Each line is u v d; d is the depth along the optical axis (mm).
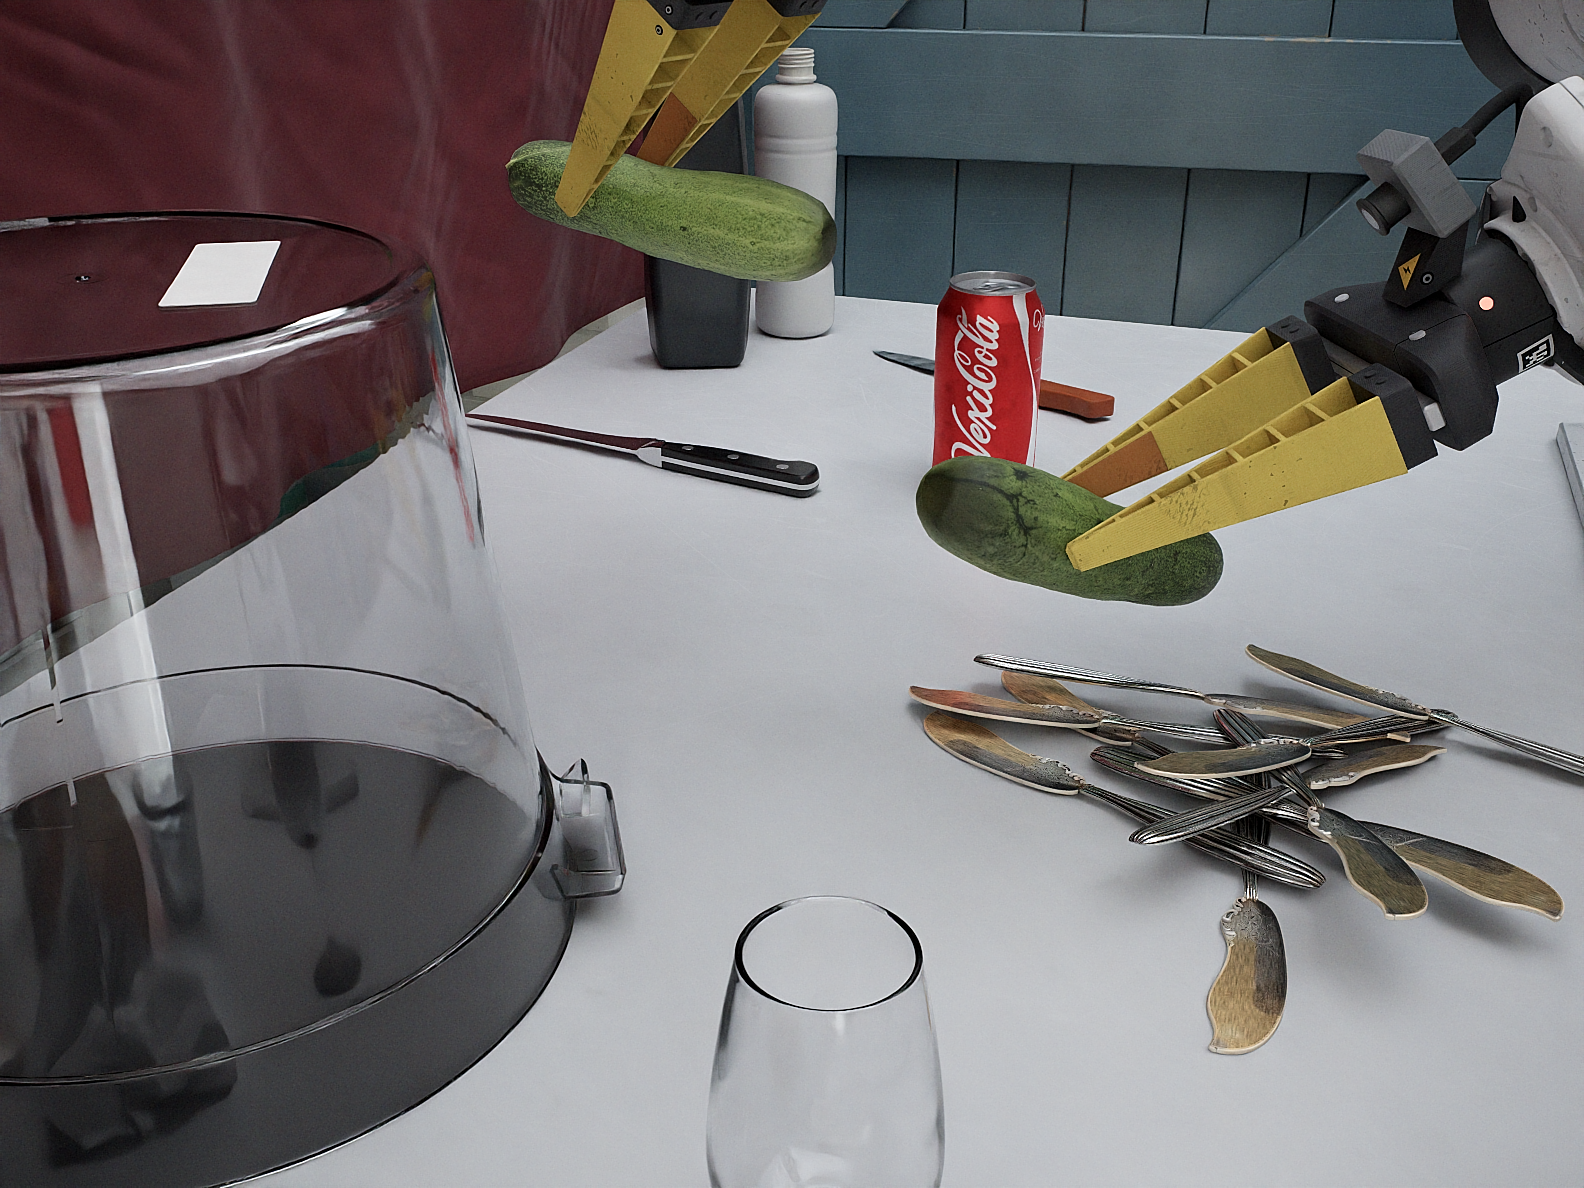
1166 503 579
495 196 1075
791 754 655
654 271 1111
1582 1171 449
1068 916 556
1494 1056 492
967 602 790
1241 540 864
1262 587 808
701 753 656
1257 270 1532
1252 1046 493
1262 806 583
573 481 941
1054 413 1060
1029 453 921
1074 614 778
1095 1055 491
